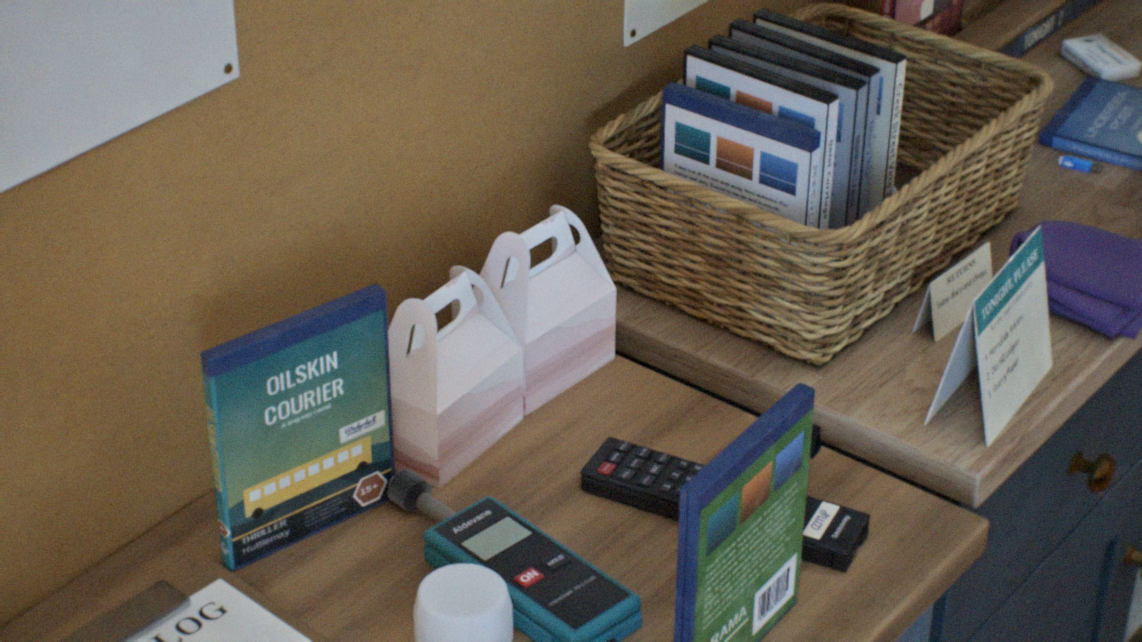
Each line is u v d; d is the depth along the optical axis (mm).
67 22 1242
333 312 1378
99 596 1402
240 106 1390
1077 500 1768
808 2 1947
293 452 1410
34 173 1263
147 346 1399
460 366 1499
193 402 1456
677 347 1659
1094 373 1641
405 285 1604
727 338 1665
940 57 1834
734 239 1612
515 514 1435
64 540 1400
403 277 1599
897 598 1405
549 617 1347
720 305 1697
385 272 1579
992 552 1642
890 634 1398
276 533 1433
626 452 1505
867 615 1391
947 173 1658
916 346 1657
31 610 1389
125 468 1424
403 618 1386
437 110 1560
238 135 1398
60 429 1361
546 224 1561
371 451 1456
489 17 1571
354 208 1523
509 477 1513
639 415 1578
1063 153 1923
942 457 1537
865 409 1586
